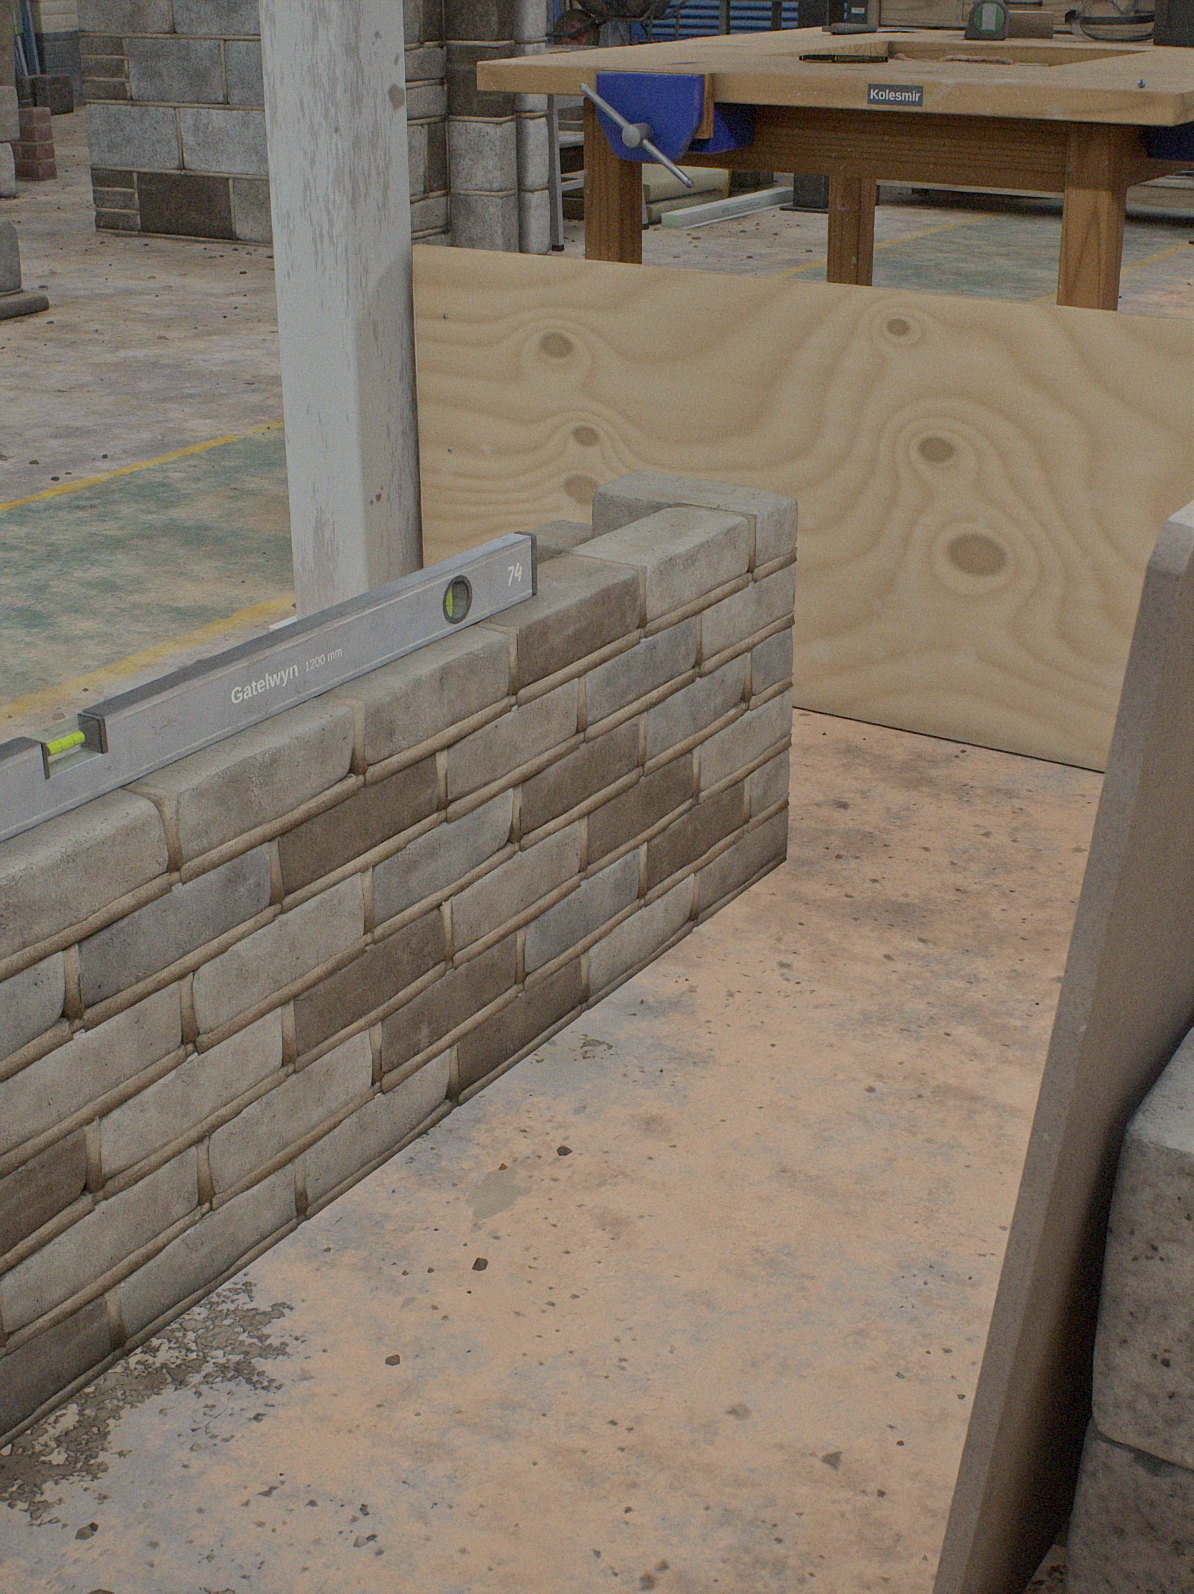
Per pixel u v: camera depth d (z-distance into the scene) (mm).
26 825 1505
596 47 9261
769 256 6803
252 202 7046
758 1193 1870
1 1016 1468
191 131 7087
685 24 16827
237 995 1685
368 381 3111
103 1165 1591
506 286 3012
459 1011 1970
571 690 2019
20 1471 1538
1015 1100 2010
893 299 2692
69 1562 1452
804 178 7768
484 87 3259
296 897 1729
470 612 1921
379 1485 1524
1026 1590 1421
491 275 3020
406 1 6217
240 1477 1532
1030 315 2599
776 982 2235
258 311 5954
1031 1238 1124
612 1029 2144
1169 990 1210
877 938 2327
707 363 2874
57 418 4730
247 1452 1558
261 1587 1430
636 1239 1807
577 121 8662
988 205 7947
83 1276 1597
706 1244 1799
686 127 3039
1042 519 2682
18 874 1453
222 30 6872
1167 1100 1194
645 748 2169
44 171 8957
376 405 3139
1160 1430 1218
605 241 3373
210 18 6883
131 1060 1594
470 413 3123
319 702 1744
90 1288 1609
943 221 7544
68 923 1504
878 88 2909
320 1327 1697
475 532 3194
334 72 2922
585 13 15237
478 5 6309
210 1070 1677
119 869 1538
